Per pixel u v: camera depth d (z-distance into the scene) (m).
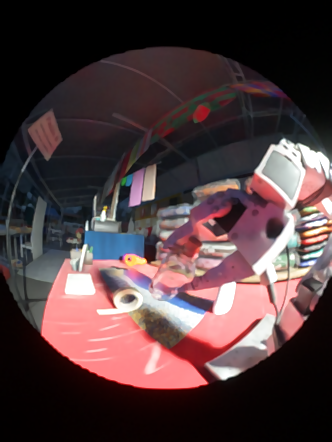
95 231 0.664
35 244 0.838
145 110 1.052
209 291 0.280
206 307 0.187
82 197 4.395
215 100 0.340
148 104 0.918
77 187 3.132
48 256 1.295
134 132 1.582
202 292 0.281
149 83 0.450
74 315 0.075
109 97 0.516
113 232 0.803
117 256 0.767
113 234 0.775
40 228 1.163
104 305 0.166
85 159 1.853
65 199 3.595
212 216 0.070
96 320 0.098
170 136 1.990
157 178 4.611
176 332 0.107
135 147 1.175
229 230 0.058
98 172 2.794
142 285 0.342
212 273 0.056
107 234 0.735
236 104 0.686
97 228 0.699
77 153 1.471
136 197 1.166
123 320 0.130
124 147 2.047
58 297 0.094
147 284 0.356
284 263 0.177
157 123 0.939
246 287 0.233
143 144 0.983
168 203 3.274
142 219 4.436
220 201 0.066
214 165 3.311
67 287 0.148
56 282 0.149
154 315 0.167
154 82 0.442
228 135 1.828
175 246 0.104
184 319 0.150
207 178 4.103
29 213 1.929
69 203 4.278
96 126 1.037
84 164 2.018
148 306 0.205
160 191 5.826
